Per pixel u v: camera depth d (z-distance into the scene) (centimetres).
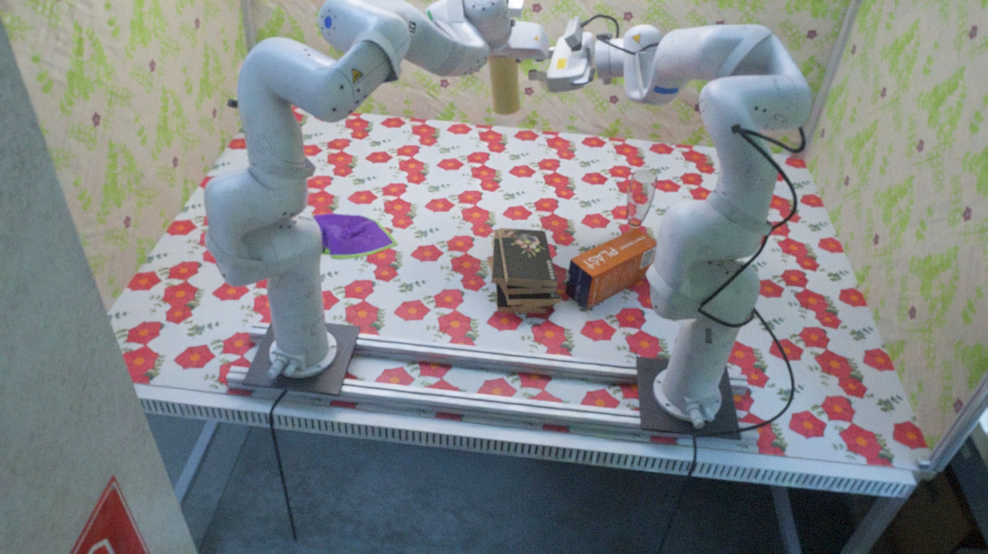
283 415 135.9
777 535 213.9
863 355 155.4
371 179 196.3
